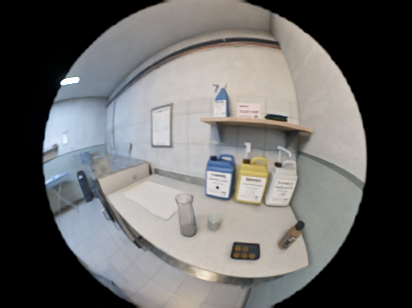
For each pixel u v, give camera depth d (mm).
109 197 491
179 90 741
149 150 1022
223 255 255
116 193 565
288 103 455
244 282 310
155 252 625
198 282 436
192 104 723
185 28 359
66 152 566
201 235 361
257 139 611
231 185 590
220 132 645
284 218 381
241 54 464
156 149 972
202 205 580
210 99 663
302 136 434
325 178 201
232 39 393
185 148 835
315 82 158
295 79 342
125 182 722
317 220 171
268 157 606
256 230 358
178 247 288
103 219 896
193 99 718
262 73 468
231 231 377
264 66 437
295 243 198
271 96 501
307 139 376
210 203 601
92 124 1247
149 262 578
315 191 260
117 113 1264
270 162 607
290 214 393
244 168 543
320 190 221
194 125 758
